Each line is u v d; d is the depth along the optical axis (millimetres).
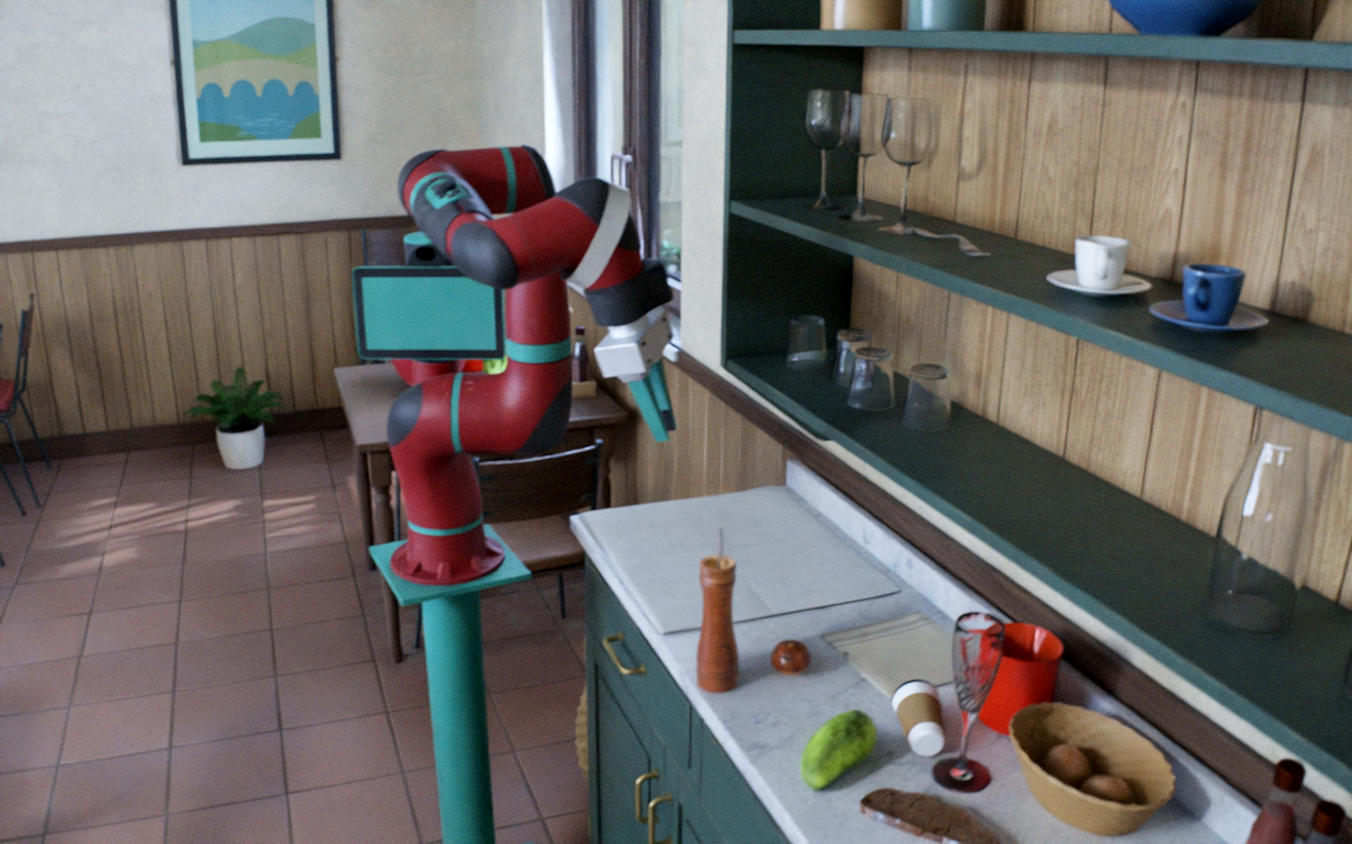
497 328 1900
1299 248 1157
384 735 3035
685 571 1985
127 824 2633
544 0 3968
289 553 4111
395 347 1909
